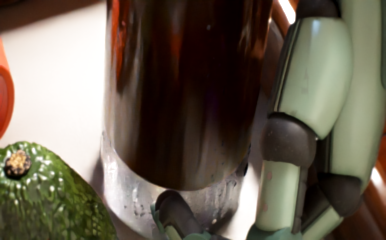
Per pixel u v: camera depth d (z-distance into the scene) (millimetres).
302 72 321
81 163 447
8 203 322
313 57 321
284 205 317
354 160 329
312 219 332
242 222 438
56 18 491
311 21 326
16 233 324
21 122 456
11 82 411
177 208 345
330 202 332
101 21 492
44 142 451
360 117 328
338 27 325
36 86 468
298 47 324
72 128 457
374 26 328
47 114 460
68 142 453
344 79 323
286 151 317
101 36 487
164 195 361
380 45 331
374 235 395
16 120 456
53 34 485
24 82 468
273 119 322
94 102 466
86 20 492
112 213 435
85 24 491
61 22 490
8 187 323
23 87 467
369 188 397
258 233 321
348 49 325
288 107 320
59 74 473
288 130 318
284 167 318
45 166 329
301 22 328
